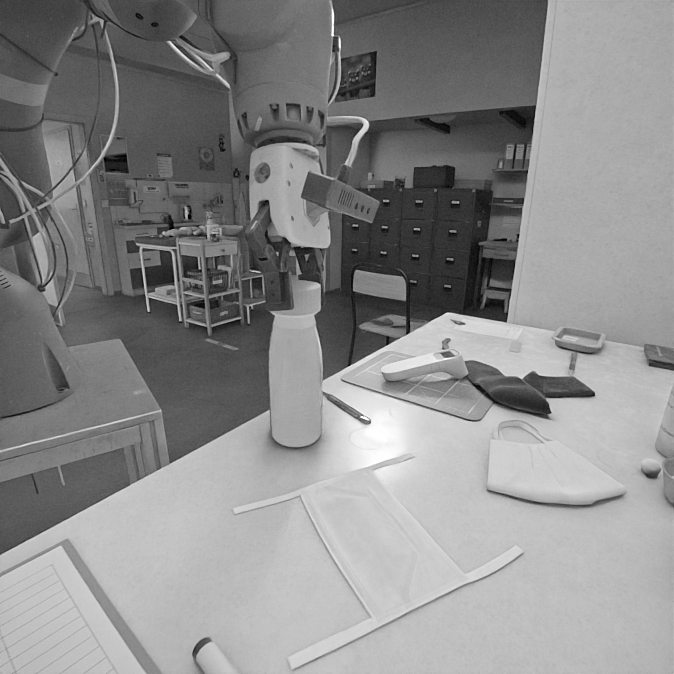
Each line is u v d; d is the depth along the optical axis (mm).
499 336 920
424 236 4540
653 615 285
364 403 607
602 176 871
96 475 1735
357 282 2239
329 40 409
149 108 4911
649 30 756
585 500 393
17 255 4056
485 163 4560
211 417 2237
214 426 2148
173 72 4864
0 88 529
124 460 1845
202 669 245
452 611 293
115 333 3605
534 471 431
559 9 834
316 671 252
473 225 4229
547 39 863
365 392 642
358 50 4105
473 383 665
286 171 397
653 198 827
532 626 281
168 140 5204
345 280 5335
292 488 424
